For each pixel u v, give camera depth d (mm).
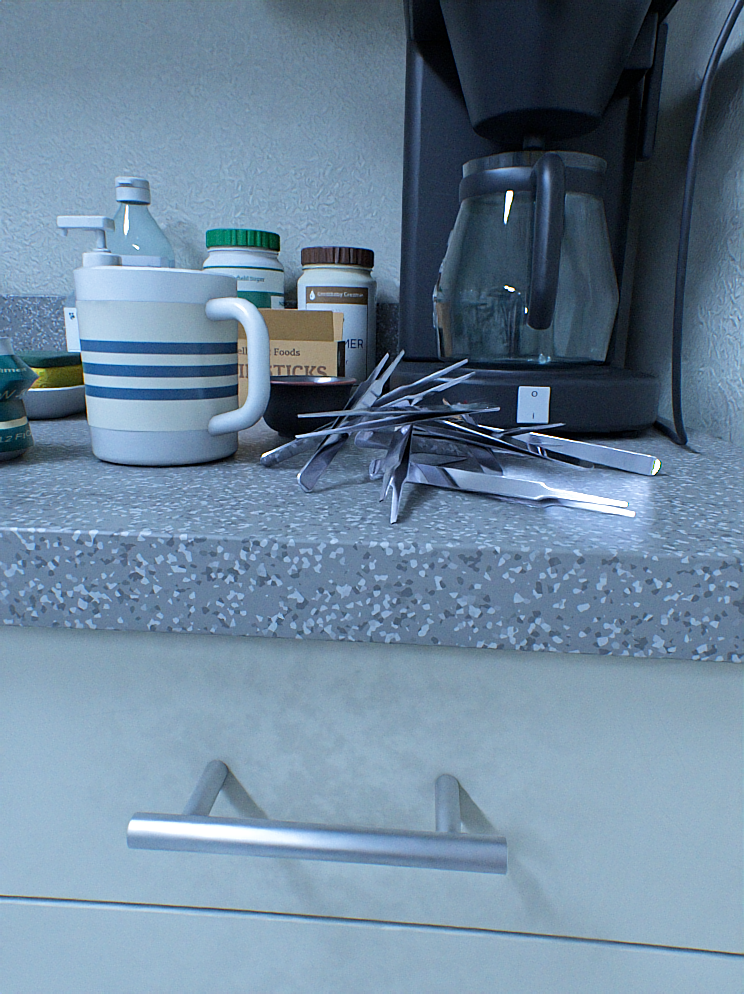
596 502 273
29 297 837
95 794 306
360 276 723
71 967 328
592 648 247
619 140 602
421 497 311
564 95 472
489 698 282
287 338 615
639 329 770
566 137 529
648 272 747
